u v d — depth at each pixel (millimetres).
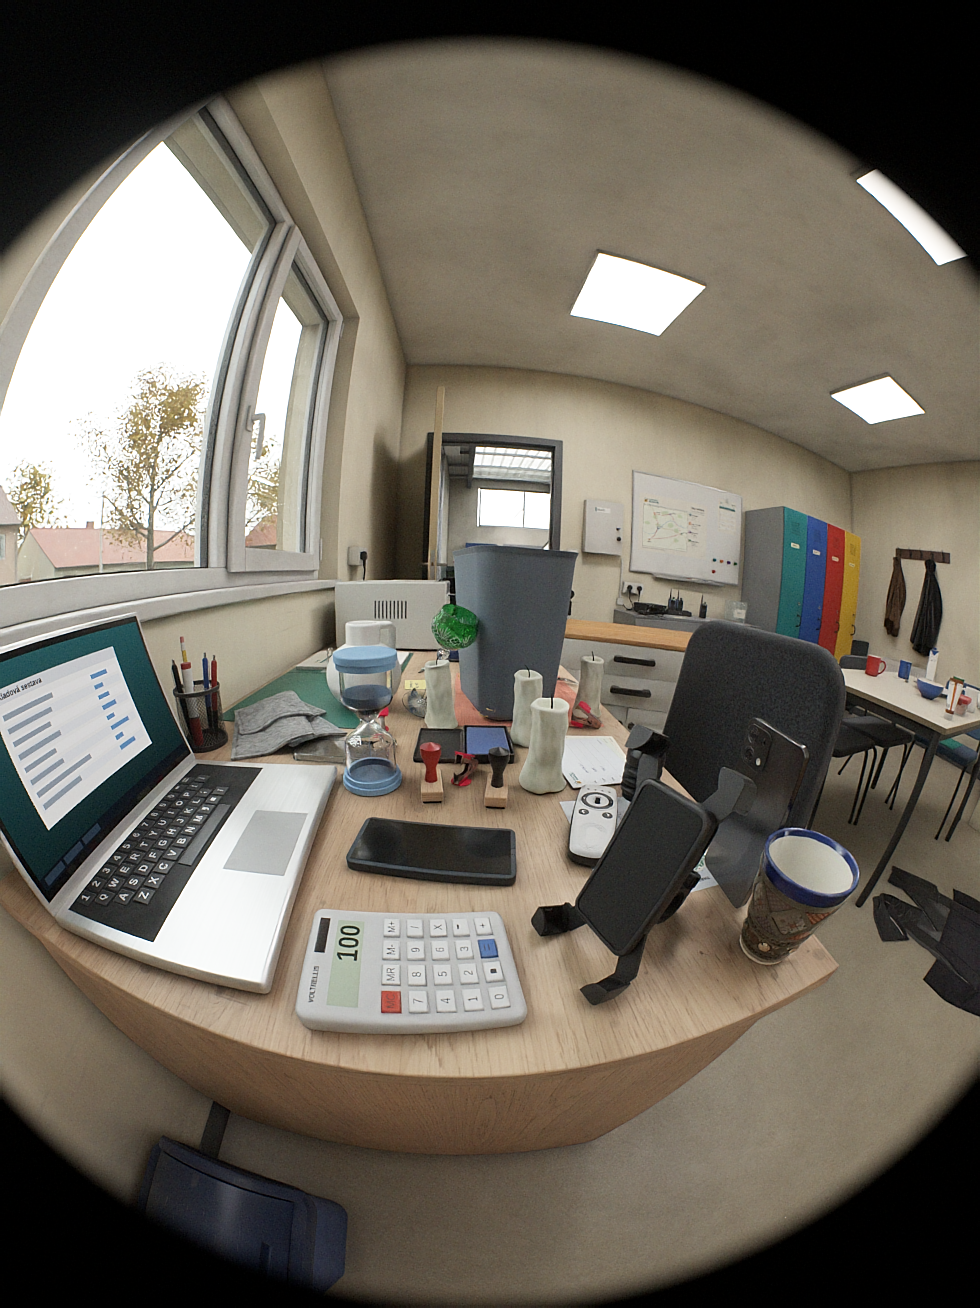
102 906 175
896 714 813
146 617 436
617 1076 189
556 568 620
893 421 1335
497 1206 211
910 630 2133
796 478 2638
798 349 1233
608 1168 279
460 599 754
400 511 2644
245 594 743
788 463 2599
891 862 934
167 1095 207
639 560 2804
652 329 1562
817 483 2646
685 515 2718
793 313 951
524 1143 300
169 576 576
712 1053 203
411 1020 168
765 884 195
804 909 161
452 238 998
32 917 127
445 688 640
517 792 472
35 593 264
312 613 1215
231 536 763
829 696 396
